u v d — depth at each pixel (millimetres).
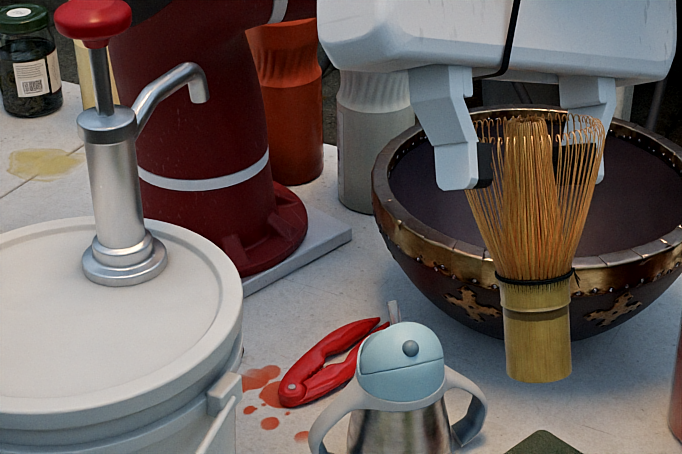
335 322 1075
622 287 909
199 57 1001
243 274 1107
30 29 1400
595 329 962
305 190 1291
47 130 1427
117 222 776
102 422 684
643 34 518
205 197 1095
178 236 834
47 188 1301
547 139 452
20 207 1264
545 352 487
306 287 1125
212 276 797
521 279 479
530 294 480
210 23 955
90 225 851
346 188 1242
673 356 1026
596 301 914
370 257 1171
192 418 725
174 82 806
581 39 483
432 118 446
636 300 936
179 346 728
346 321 1076
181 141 1061
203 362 713
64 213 1252
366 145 1200
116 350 725
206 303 769
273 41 1210
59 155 1368
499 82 2956
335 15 415
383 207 973
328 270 1151
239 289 775
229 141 1077
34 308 765
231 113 1067
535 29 460
